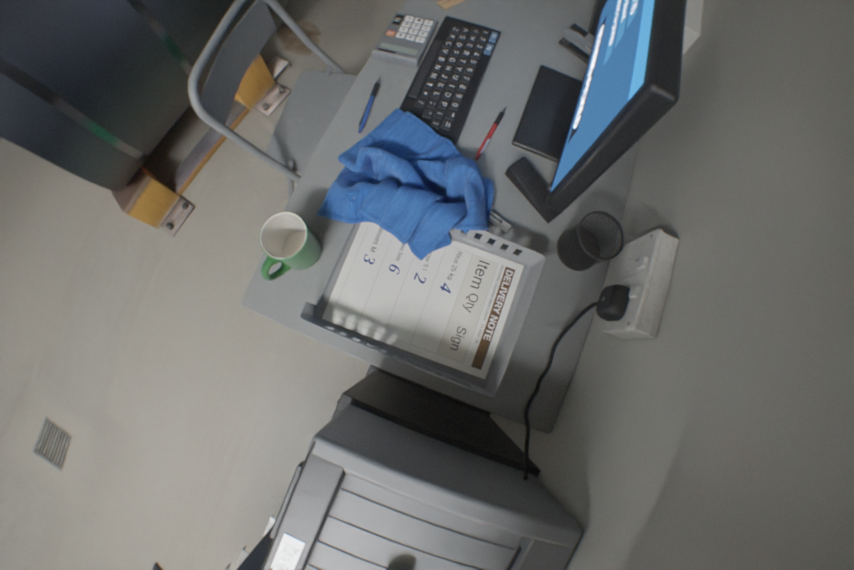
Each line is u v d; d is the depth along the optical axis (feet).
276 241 1.971
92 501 4.012
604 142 1.175
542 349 1.998
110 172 3.143
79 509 3.987
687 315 1.193
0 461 4.086
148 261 4.574
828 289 0.633
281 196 4.700
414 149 2.124
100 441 4.164
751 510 0.612
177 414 4.253
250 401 4.291
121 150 3.094
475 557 1.241
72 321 4.438
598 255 2.047
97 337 4.403
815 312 0.647
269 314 2.032
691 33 1.627
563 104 2.197
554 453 1.789
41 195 4.776
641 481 1.053
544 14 2.375
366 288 2.038
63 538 3.917
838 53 0.802
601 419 1.502
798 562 0.514
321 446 1.221
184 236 4.625
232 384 4.322
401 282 2.042
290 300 2.044
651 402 1.207
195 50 3.101
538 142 2.151
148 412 4.250
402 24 2.293
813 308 0.655
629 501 1.058
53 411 4.215
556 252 2.083
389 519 1.269
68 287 4.520
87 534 3.931
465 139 2.195
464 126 2.210
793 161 0.829
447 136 2.149
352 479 1.295
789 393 0.644
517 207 2.126
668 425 1.057
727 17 1.375
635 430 1.227
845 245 0.626
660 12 0.903
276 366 4.360
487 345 1.987
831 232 0.664
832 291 0.623
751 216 0.977
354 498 1.283
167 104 3.329
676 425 1.018
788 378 0.661
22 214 4.726
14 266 4.579
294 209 2.128
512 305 2.023
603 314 1.517
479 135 2.200
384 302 2.025
